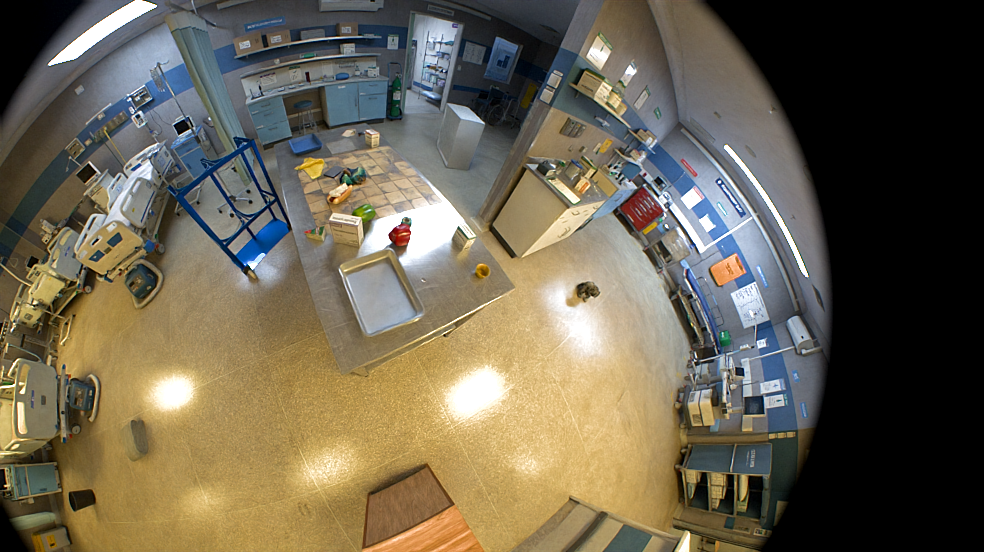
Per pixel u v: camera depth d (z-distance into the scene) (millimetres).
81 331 1143
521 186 1467
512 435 1345
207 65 669
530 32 1764
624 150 1360
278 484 1090
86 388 827
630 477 1103
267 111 2015
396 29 1719
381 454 1259
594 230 2499
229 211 1887
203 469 1019
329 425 1307
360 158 1082
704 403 938
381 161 1079
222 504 934
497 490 1170
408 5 1332
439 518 663
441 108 3615
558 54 521
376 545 595
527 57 2395
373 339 681
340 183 949
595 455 1248
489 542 983
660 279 2409
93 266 948
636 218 2486
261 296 1626
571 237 2301
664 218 2032
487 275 789
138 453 825
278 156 1085
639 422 1355
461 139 2121
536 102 877
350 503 1097
